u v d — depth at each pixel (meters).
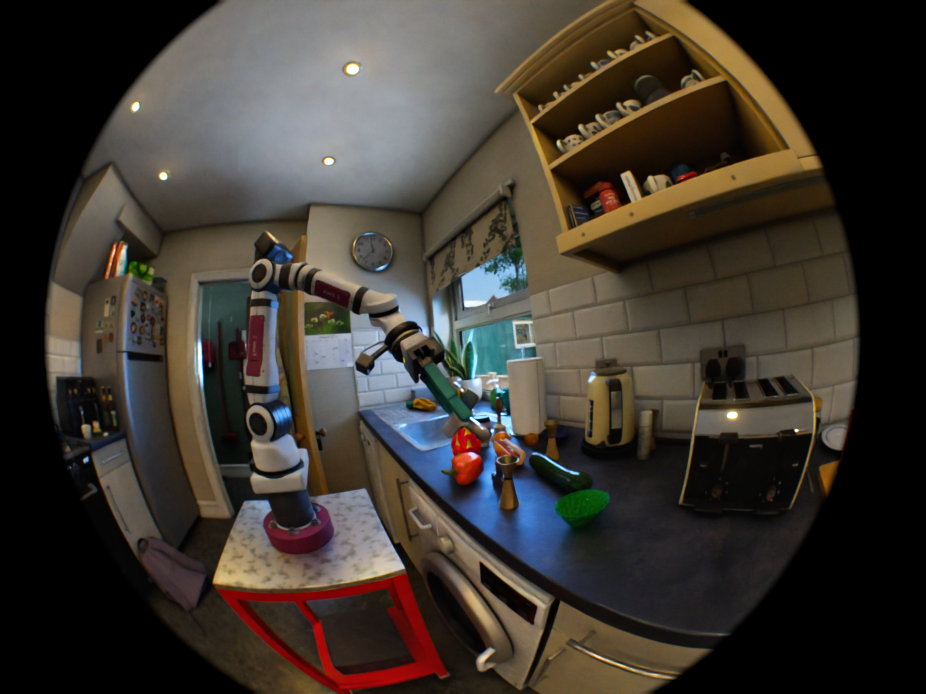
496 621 0.303
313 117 0.806
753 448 0.148
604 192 0.439
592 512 0.348
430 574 0.563
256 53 0.281
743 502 0.133
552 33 0.418
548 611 0.215
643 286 0.611
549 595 0.223
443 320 1.931
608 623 0.115
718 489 0.182
